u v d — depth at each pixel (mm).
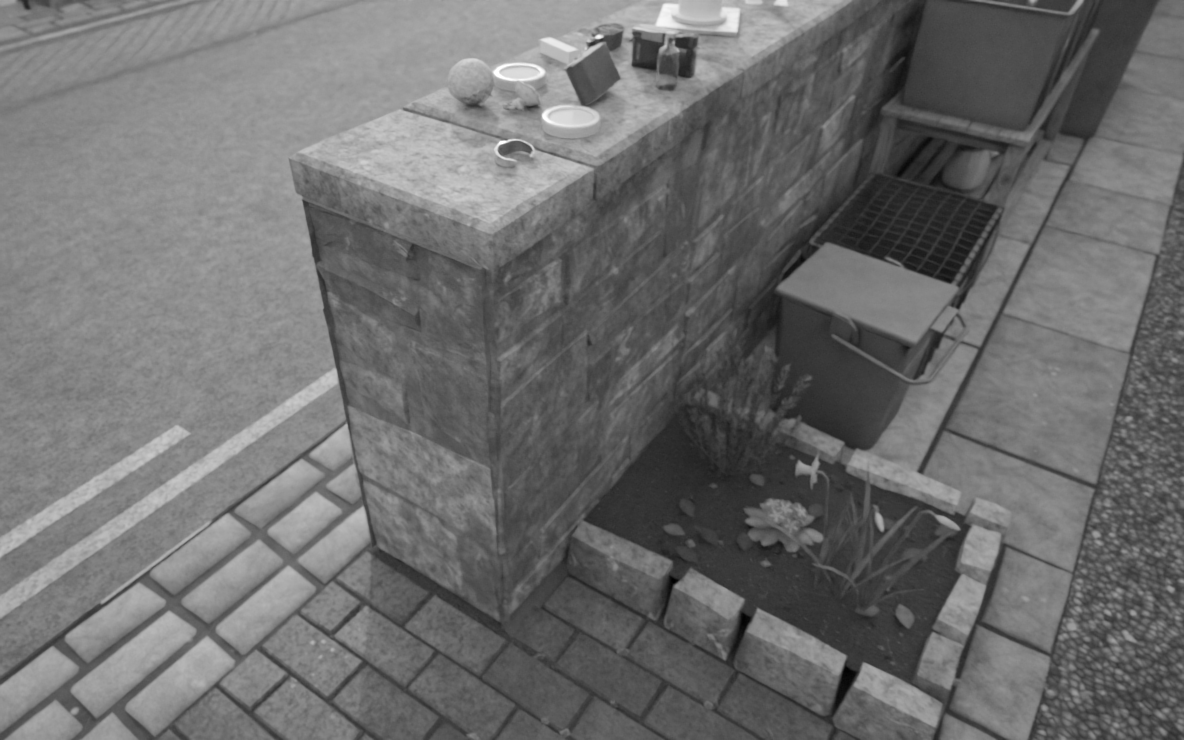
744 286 2284
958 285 2211
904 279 2107
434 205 1223
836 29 2082
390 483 1725
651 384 1957
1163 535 1984
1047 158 3621
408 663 1696
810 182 2419
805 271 2132
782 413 1789
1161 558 1930
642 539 1843
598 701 1635
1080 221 3179
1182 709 1639
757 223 2192
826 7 2028
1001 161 3401
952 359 2505
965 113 2593
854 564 1709
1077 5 2377
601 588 1843
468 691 1648
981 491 2083
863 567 1682
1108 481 2121
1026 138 2492
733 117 1777
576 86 1487
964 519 1897
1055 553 1934
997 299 2759
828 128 2397
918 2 2712
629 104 1527
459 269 1258
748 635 1638
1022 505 2048
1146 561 1923
